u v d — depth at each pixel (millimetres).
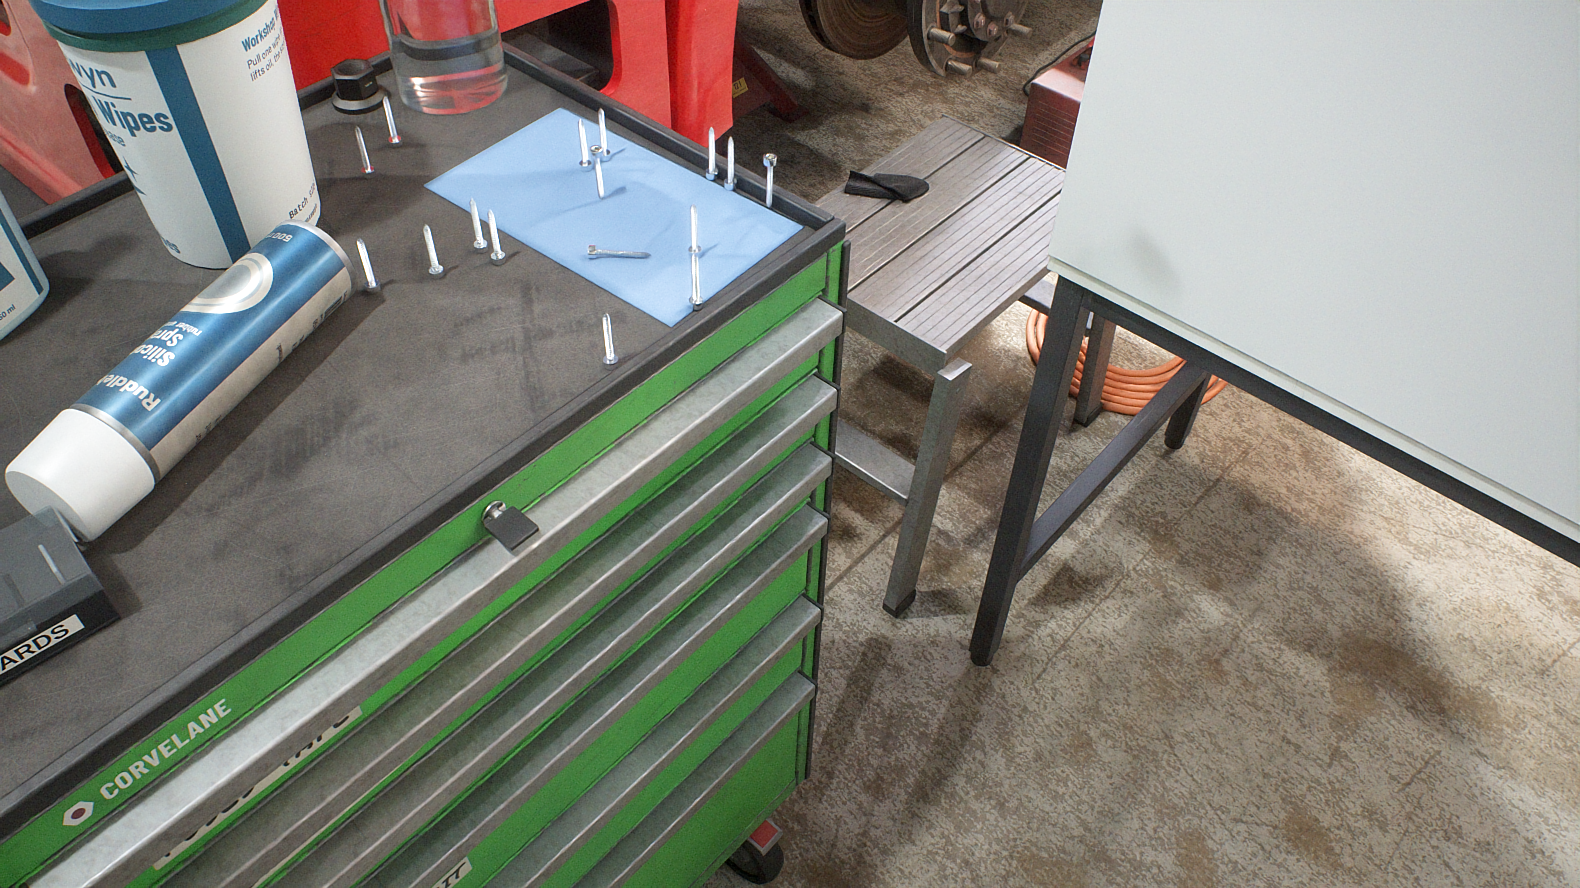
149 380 679
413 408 756
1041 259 1678
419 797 791
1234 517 2015
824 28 2177
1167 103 1053
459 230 883
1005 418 2165
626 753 1058
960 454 2102
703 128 1725
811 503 1078
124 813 609
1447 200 931
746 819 1408
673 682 1055
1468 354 990
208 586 659
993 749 1710
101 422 655
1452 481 1085
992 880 1577
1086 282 1238
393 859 844
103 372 774
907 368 2250
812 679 1275
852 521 1994
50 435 647
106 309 816
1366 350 1054
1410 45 886
